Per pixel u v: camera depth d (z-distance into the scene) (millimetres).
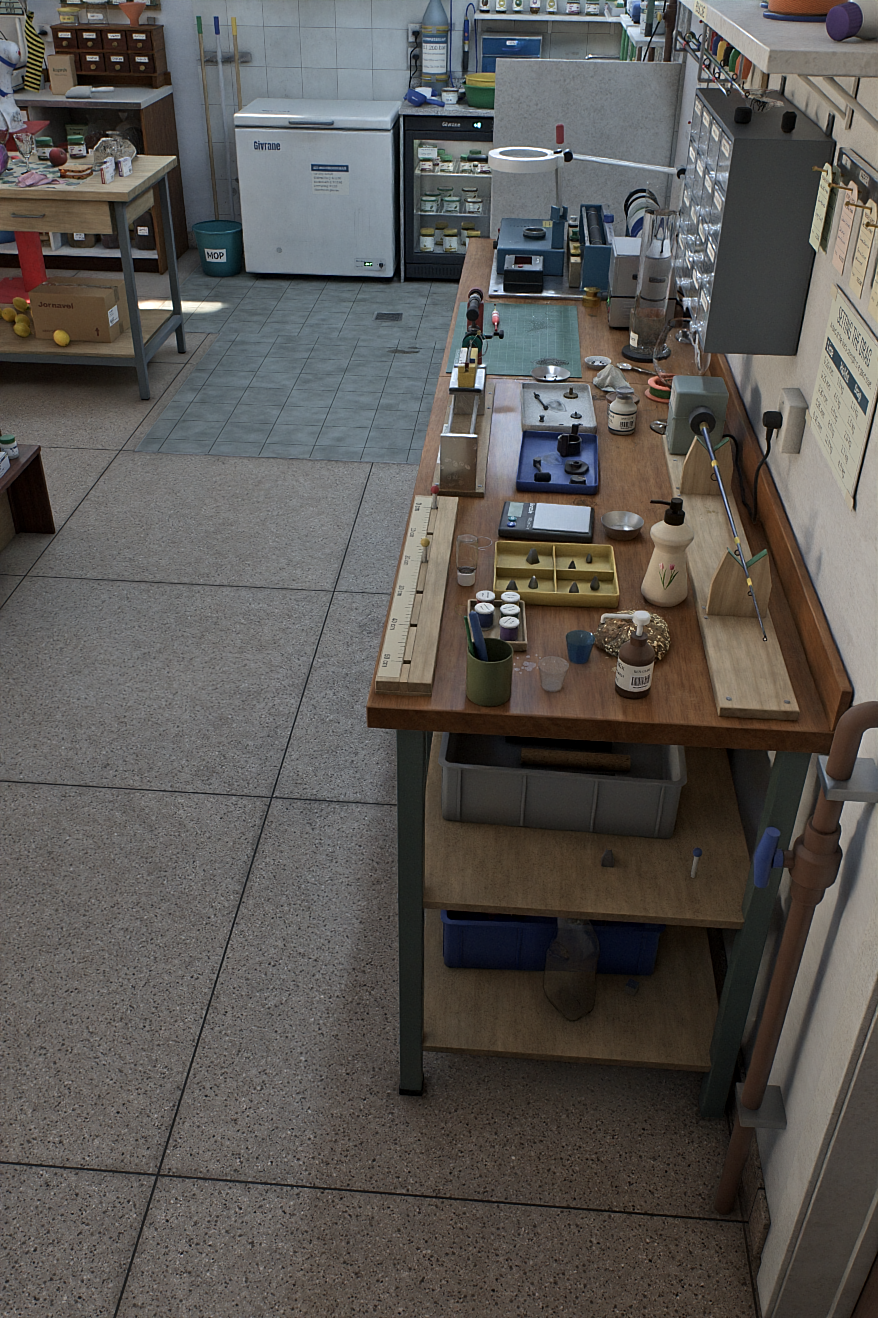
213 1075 2160
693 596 1868
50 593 3614
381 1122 2082
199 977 2353
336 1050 2210
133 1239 1897
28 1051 2199
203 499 4179
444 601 1834
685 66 3633
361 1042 2226
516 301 3200
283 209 6252
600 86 3697
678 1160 2027
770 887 1772
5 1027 2245
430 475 2248
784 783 1657
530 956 2171
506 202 3915
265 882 2579
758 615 1625
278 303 6132
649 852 1953
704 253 2148
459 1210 1945
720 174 1945
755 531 2068
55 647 3360
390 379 5207
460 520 2089
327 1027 2254
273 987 2334
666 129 3751
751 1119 1769
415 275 6469
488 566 1949
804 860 1482
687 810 2043
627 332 2988
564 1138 2060
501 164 2678
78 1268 1856
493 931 2138
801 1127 1687
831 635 1668
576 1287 1841
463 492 2165
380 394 5052
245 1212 1938
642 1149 2044
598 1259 1879
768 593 1762
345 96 6512
